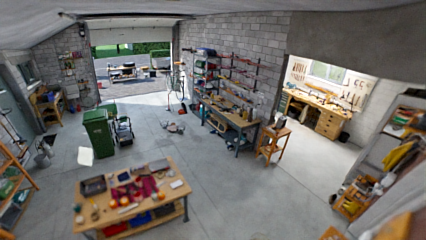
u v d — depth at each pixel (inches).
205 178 125.99
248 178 127.43
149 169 90.07
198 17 192.27
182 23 231.88
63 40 176.50
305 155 153.52
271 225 92.96
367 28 65.71
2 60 118.28
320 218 95.19
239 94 158.33
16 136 115.30
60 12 102.20
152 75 366.55
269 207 104.51
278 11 104.14
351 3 58.36
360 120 162.65
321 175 129.84
